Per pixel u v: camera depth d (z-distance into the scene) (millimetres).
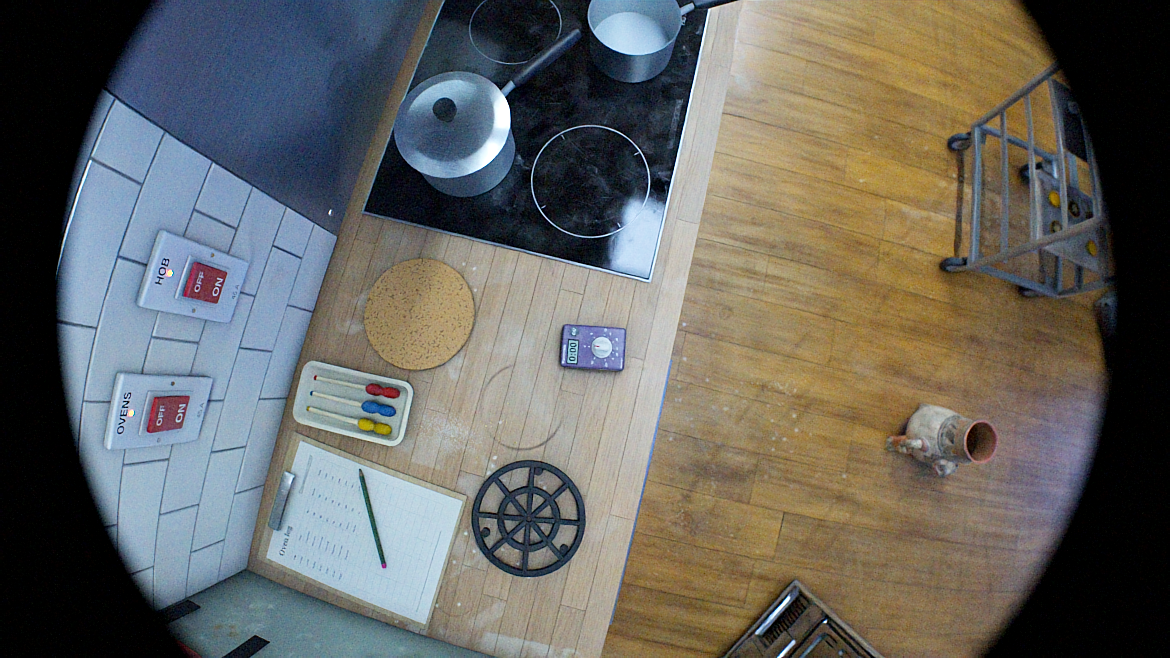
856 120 1814
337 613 677
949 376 1645
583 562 710
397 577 702
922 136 1806
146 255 432
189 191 470
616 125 825
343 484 725
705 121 832
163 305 456
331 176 736
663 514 1571
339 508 719
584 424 745
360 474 722
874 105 1827
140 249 423
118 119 354
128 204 395
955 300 1692
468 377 757
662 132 822
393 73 834
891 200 1758
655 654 1492
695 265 1713
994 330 1673
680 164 818
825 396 1635
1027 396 1629
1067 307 1688
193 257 482
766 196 1757
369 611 695
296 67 588
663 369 759
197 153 467
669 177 808
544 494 713
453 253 791
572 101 832
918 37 1890
